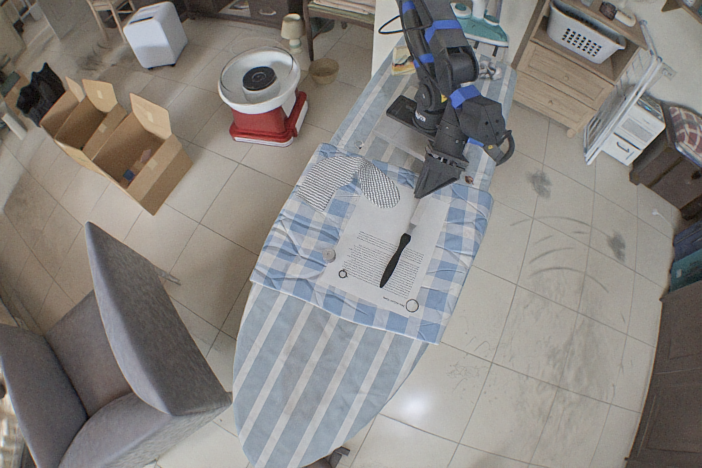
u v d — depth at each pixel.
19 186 1.718
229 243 1.593
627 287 1.528
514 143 1.845
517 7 1.695
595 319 1.461
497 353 1.407
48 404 0.660
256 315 0.592
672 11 1.061
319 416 0.523
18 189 1.707
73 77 2.200
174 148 1.529
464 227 0.669
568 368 1.364
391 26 1.354
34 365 0.713
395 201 0.684
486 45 0.943
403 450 1.233
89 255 0.809
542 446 1.212
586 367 1.360
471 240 0.656
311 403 0.532
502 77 0.864
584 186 1.786
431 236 0.661
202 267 1.539
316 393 0.540
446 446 1.237
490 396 1.327
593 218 1.699
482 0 0.829
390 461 1.212
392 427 1.276
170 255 1.557
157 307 0.983
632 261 1.593
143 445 0.630
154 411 0.653
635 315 1.460
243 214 1.658
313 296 0.609
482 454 1.216
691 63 1.214
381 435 1.261
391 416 1.296
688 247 1.425
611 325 1.444
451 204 0.691
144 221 1.629
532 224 1.672
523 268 1.574
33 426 0.567
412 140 0.734
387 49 1.485
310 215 0.673
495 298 1.512
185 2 2.243
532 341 1.426
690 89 1.350
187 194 1.699
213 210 1.663
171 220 1.635
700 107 1.381
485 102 0.503
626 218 1.708
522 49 1.673
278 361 0.560
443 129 0.594
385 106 0.796
